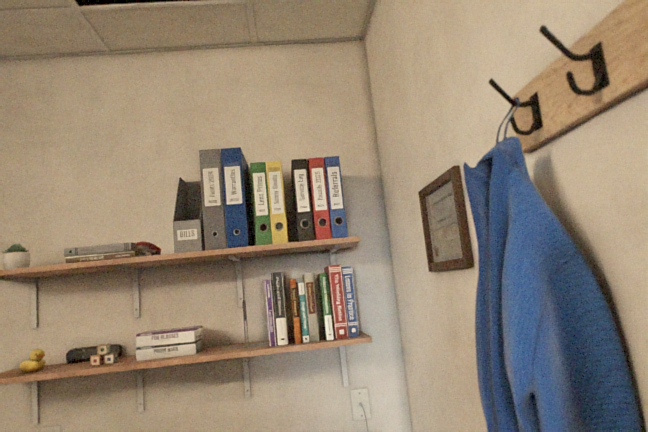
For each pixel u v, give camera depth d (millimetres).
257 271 1867
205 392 1784
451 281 1227
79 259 1619
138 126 1920
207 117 1947
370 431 1807
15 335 1766
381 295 1889
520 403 577
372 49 1909
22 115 1892
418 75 1347
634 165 561
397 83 1578
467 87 1018
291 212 1913
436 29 1172
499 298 674
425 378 1559
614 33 550
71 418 1736
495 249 686
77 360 1724
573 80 569
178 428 1758
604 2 586
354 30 1976
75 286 1808
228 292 1847
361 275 1895
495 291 676
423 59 1291
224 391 1790
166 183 1894
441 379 1387
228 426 1772
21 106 1898
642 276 564
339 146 1970
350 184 1949
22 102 1900
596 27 579
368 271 1900
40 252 1817
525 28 770
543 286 617
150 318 1810
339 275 1670
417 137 1410
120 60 1957
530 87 738
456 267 1133
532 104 725
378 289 1892
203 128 1939
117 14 1704
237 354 1555
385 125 1803
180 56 1979
